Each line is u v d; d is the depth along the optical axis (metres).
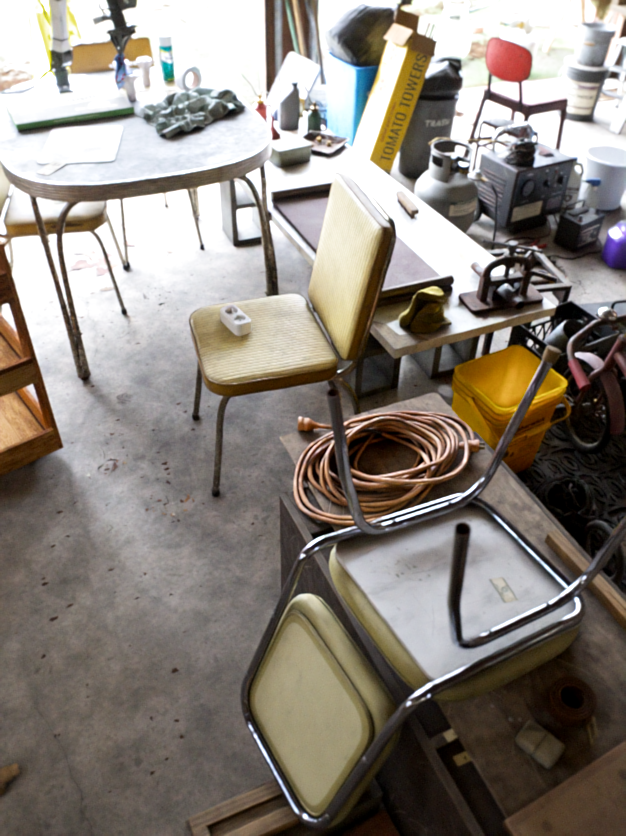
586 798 1.148
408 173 4.123
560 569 1.520
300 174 3.040
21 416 2.410
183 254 3.403
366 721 1.234
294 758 1.404
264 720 1.490
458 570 0.965
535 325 2.674
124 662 1.815
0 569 2.020
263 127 2.598
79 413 2.531
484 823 1.151
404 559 1.400
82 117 2.606
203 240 3.512
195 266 3.320
